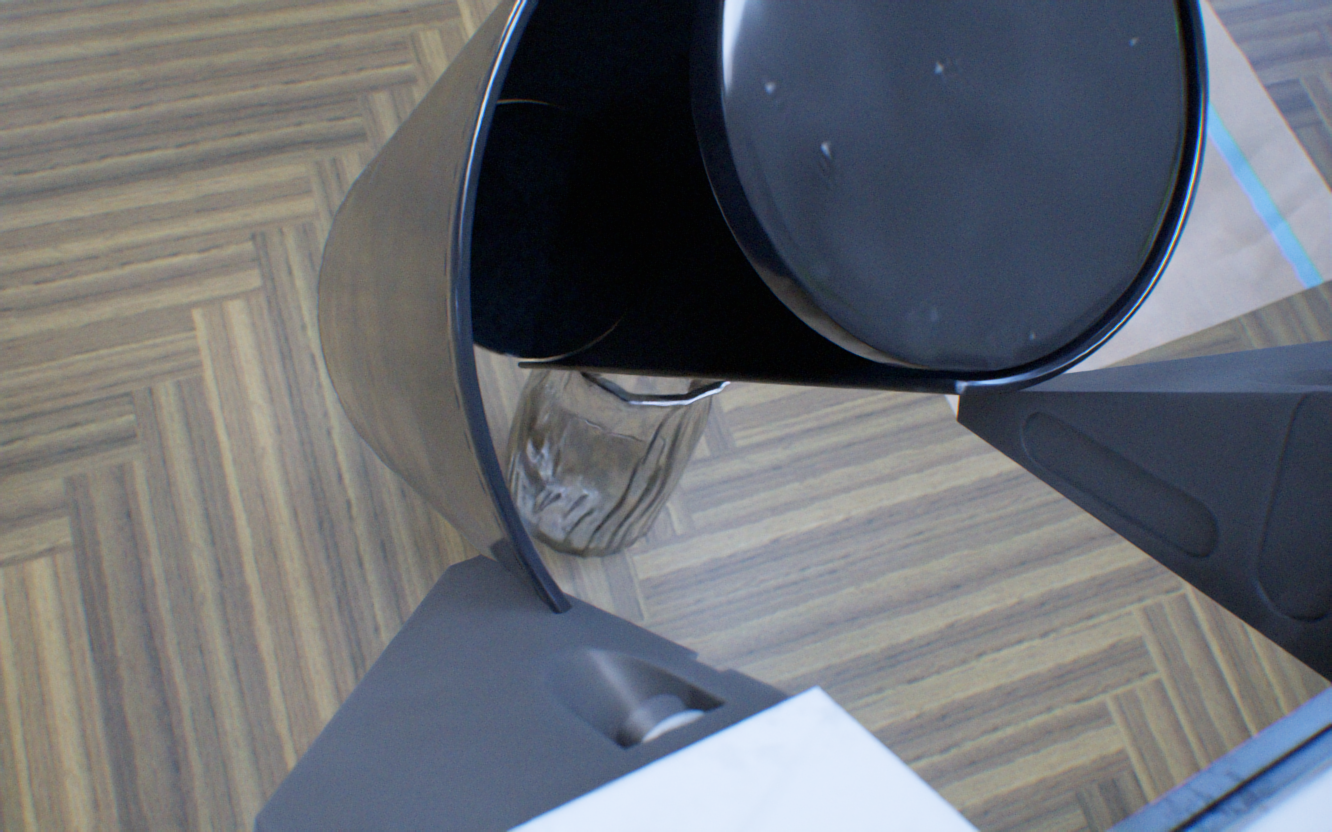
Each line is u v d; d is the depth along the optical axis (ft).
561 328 0.848
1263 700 1.760
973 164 0.360
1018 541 1.783
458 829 0.196
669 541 1.684
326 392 1.673
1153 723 1.716
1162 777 1.688
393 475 1.647
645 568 1.664
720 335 0.675
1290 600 0.391
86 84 1.781
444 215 0.310
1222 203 2.092
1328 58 2.274
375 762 0.234
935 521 1.770
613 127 0.841
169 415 1.621
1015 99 0.365
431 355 0.336
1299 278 2.061
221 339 1.674
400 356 0.405
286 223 1.757
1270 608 0.396
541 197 0.836
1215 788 0.247
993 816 1.624
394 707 0.264
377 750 0.240
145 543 1.554
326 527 1.604
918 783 0.186
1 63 1.768
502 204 0.823
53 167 1.723
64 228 1.692
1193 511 0.417
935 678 1.681
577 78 0.767
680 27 0.637
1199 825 0.241
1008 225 0.367
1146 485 0.433
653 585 1.657
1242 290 2.029
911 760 1.632
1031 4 0.366
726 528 1.707
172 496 1.583
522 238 0.831
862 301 0.345
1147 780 1.683
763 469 1.751
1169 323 1.973
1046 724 1.686
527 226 0.832
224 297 1.697
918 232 0.352
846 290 0.343
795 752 0.194
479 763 0.221
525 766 0.215
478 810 0.201
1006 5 0.362
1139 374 0.454
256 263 1.725
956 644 1.706
